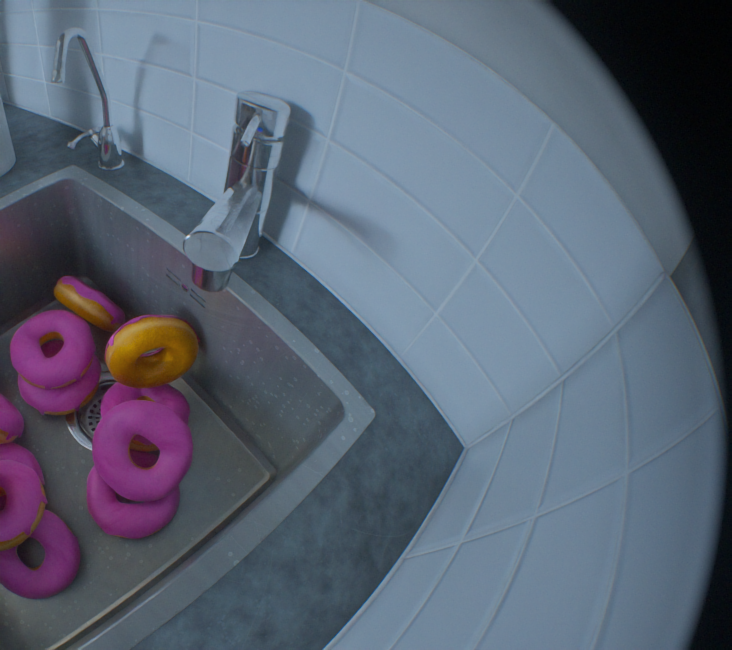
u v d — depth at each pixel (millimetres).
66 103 450
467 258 183
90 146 456
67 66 374
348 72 152
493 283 171
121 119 402
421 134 146
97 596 451
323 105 198
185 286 402
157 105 340
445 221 182
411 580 211
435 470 276
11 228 445
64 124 492
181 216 389
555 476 108
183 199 400
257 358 380
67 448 519
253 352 379
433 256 214
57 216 475
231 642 247
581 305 95
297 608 251
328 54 150
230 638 248
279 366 356
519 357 177
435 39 68
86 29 290
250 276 355
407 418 296
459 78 80
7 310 561
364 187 230
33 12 301
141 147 421
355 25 108
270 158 246
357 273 303
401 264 250
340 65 151
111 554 468
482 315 198
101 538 476
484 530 160
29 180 431
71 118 473
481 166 119
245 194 245
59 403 503
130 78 328
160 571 457
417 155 163
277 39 169
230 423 510
